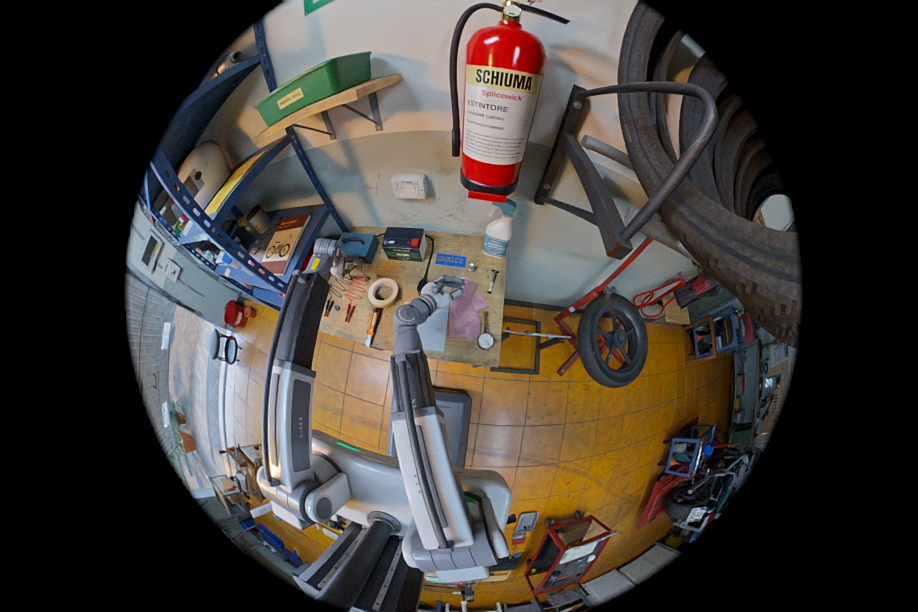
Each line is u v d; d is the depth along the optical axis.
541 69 0.165
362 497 0.250
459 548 0.120
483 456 1.052
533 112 0.254
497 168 0.360
